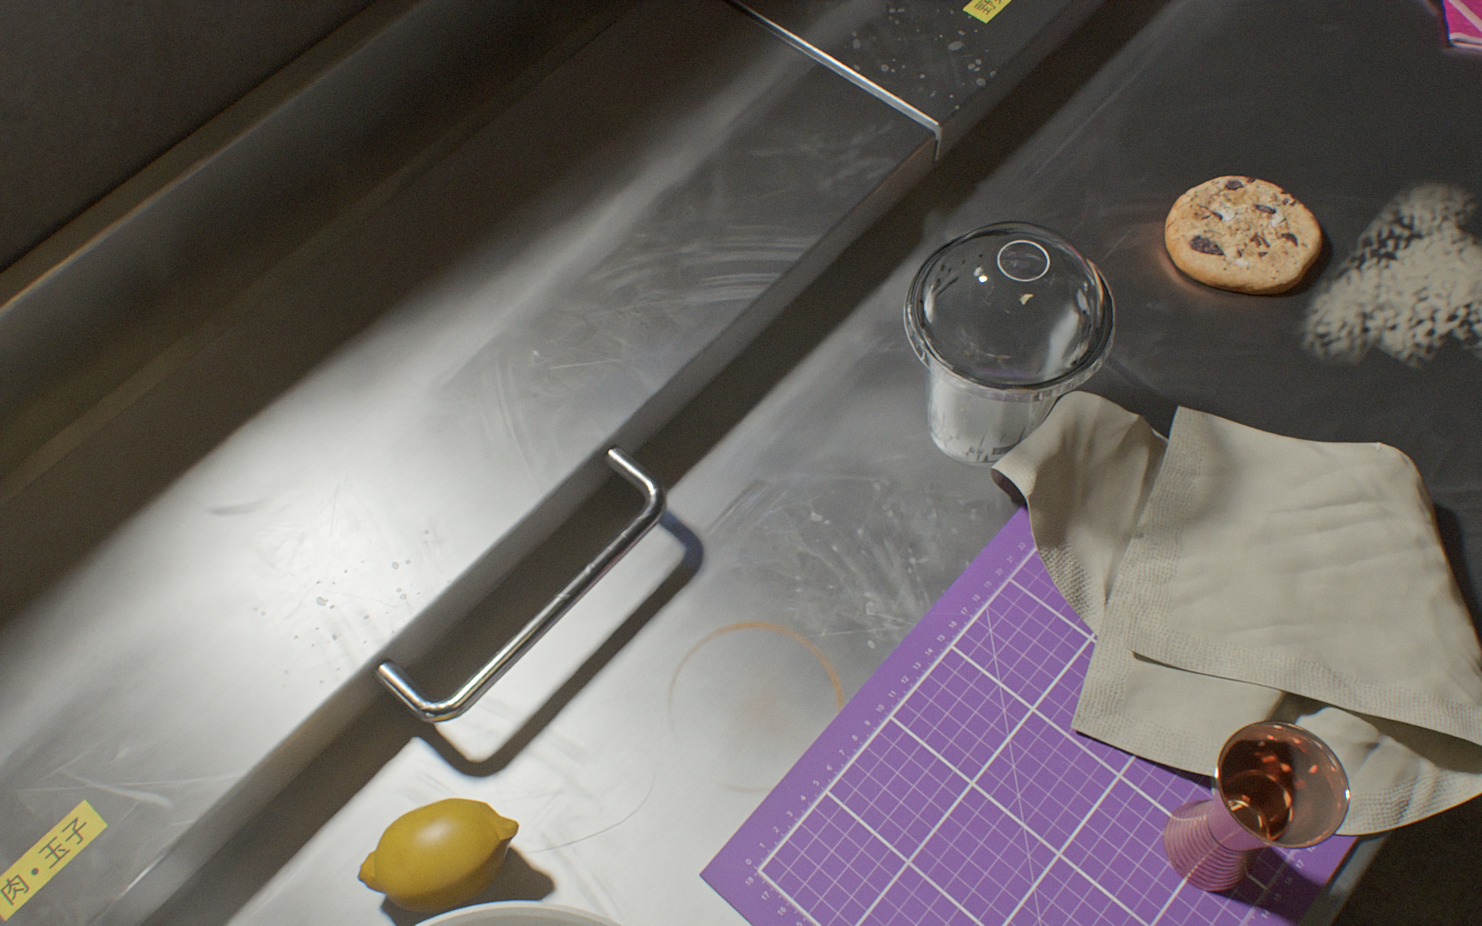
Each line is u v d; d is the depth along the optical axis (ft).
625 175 2.583
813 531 2.370
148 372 2.595
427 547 2.211
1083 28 2.934
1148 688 2.186
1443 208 2.658
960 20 2.743
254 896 2.105
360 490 2.269
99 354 2.496
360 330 2.430
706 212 2.531
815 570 2.333
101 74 2.240
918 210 2.711
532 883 2.095
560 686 2.249
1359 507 2.221
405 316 2.441
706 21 2.773
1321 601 2.187
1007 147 2.780
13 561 2.231
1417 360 2.489
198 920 2.091
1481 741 2.054
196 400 2.370
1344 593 2.188
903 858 2.079
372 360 2.397
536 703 2.237
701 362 2.395
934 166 2.756
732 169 2.579
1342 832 2.066
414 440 2.312
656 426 2.410
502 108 2.893
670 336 2.396
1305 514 2.247
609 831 2.129
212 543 2.231
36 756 2.065
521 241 2.515
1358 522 2.215
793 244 2.485
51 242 2.338
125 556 2.227
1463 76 2.827
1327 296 2.567
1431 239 2.622
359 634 2.141
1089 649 2.231
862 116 2.630
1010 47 2.701
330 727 2.140
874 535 2.361
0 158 2.187
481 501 2.248
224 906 2.099
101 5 2.163
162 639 2.151
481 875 1.988
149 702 2.101
